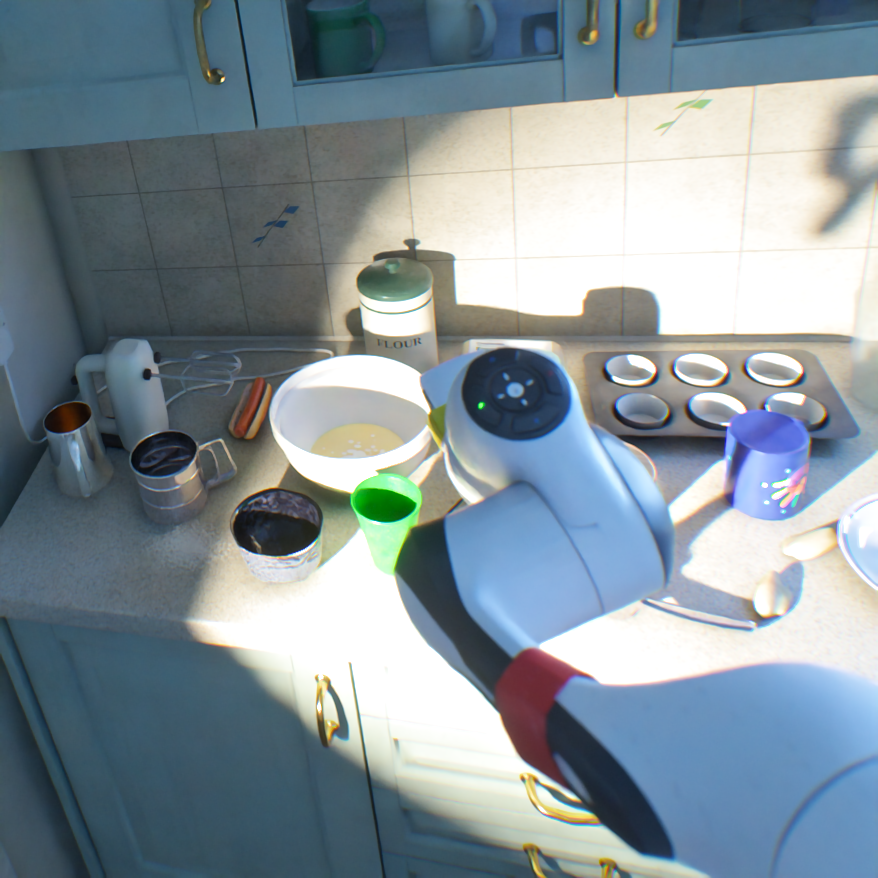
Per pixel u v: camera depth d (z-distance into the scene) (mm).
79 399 1603
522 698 488
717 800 392
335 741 1217
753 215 1283
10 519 1368
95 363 1410
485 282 1458
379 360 1333
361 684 1146
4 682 1459
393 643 1047
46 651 1322
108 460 1400
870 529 1034
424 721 1144
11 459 1508
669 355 1337
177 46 1109
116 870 1572
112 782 1447
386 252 1486
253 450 1388
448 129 1357
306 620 1099
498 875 1250
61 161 1606
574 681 479
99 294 1712
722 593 1014
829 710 382
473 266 1451
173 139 1507
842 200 1238
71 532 1316
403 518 1145
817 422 1160
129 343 1390
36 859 1532
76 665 1330
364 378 1352
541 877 1165
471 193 1394
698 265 1340
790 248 1289
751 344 1360
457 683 1098
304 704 1200
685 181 1289
